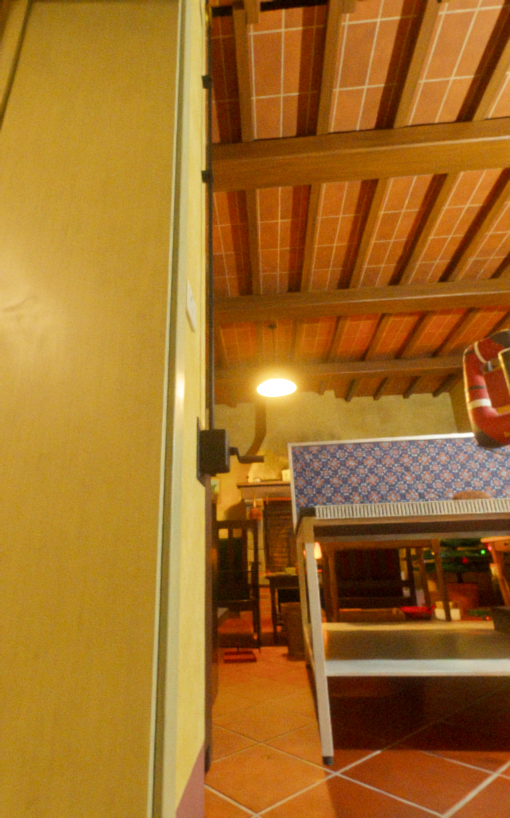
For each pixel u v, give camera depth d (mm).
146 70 1055
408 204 3021
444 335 4787
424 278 3815
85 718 566
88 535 653
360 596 3336
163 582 639
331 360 5144
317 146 2399
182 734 735
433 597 5431
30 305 821
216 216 3079
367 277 3781
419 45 2029
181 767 715
